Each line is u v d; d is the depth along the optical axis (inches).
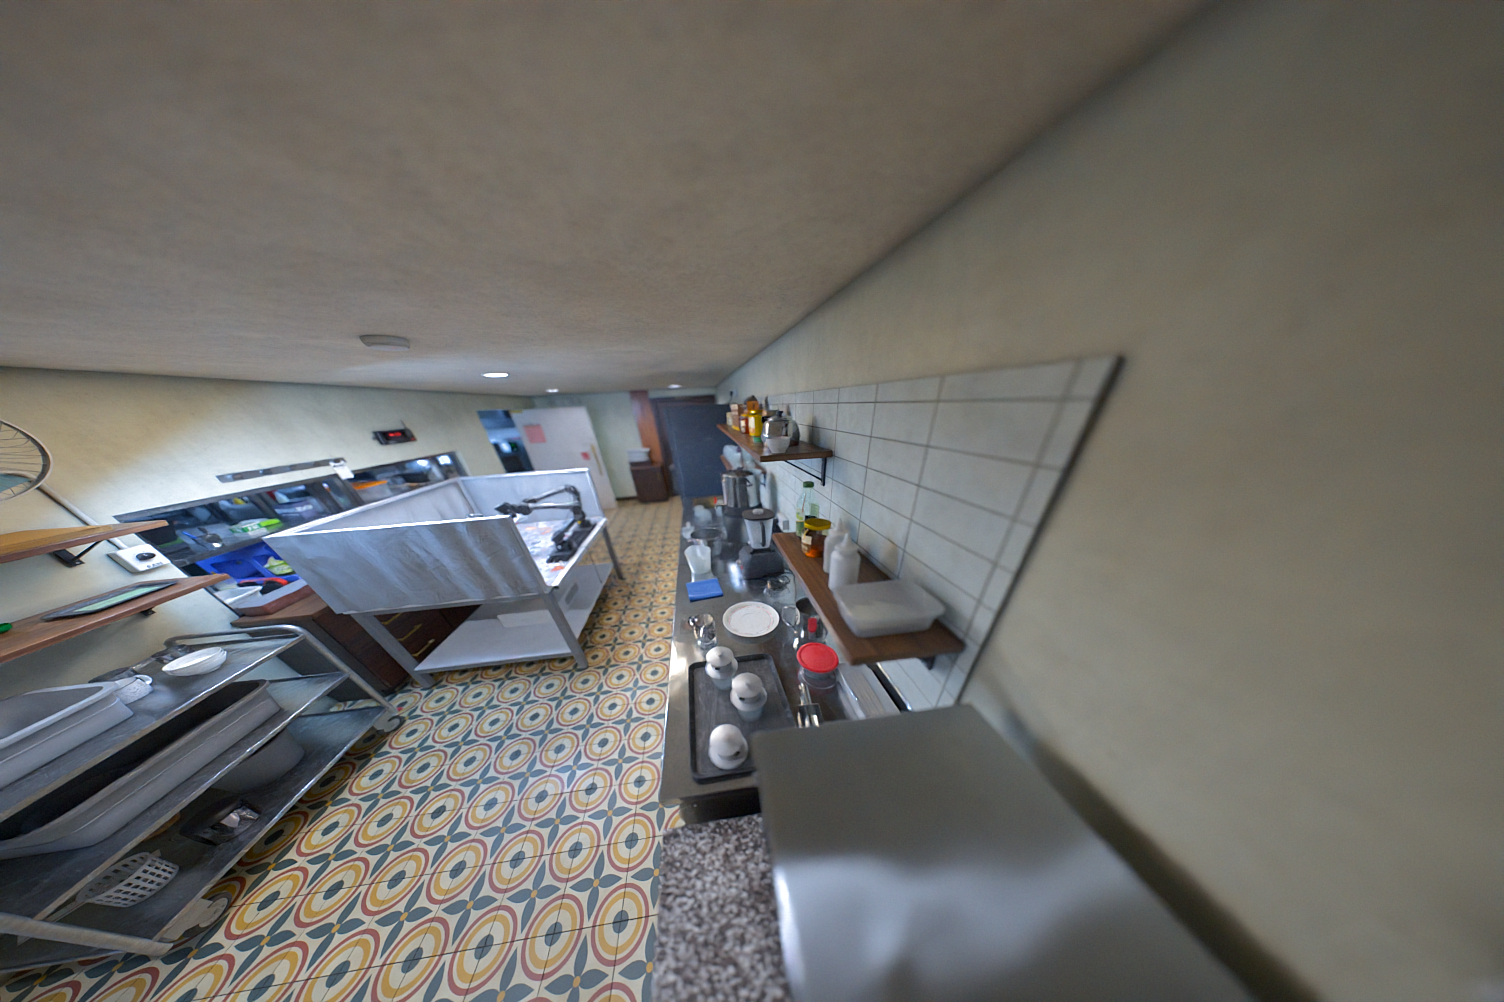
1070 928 10.60
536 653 72.85
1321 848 9.54
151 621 49.92
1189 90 9.81
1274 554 9.57
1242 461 9.88
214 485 58.49
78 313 26.21
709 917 21.71
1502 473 6.70
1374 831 8.68
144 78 9.38
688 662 40.97
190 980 36.32
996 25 9.34
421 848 46.37
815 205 17.54
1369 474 8.03
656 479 197.84
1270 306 9.02
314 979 35.90
